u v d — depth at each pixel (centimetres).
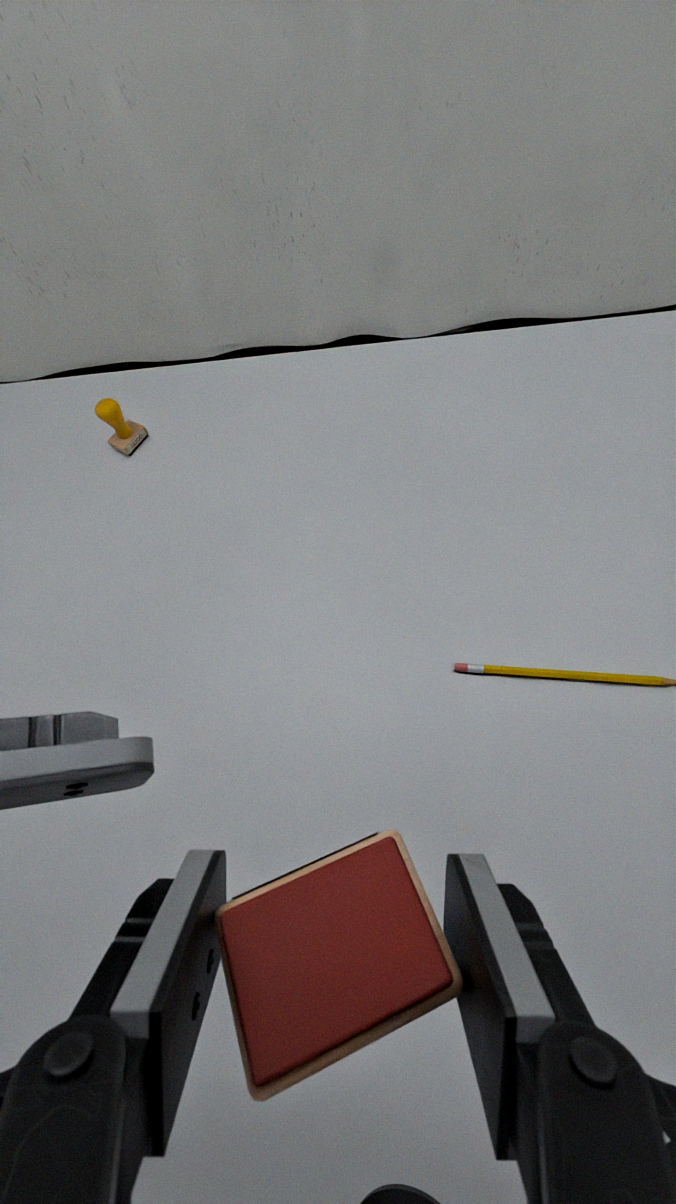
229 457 56.6
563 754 38.9
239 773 41.7
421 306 57.1
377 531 49.8
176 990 7.3
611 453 49.9
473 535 48.1
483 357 57.7
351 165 46.1
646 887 34.7
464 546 47.8
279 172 46.1
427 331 60.0
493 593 45.4
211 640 47.3
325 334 61.3
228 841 39.6
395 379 58.2
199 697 45.1
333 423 56.6
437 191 46.9
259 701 44.1
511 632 43.6
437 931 8.9
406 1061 32.6
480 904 8.6
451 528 48.8
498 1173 29.8
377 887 9.0
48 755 9.1
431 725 41.2
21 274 55.6
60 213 49.8
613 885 35.0
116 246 52.3
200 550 51.8
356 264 54.3
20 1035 36.1
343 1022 7.9
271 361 62.4
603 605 43.5
